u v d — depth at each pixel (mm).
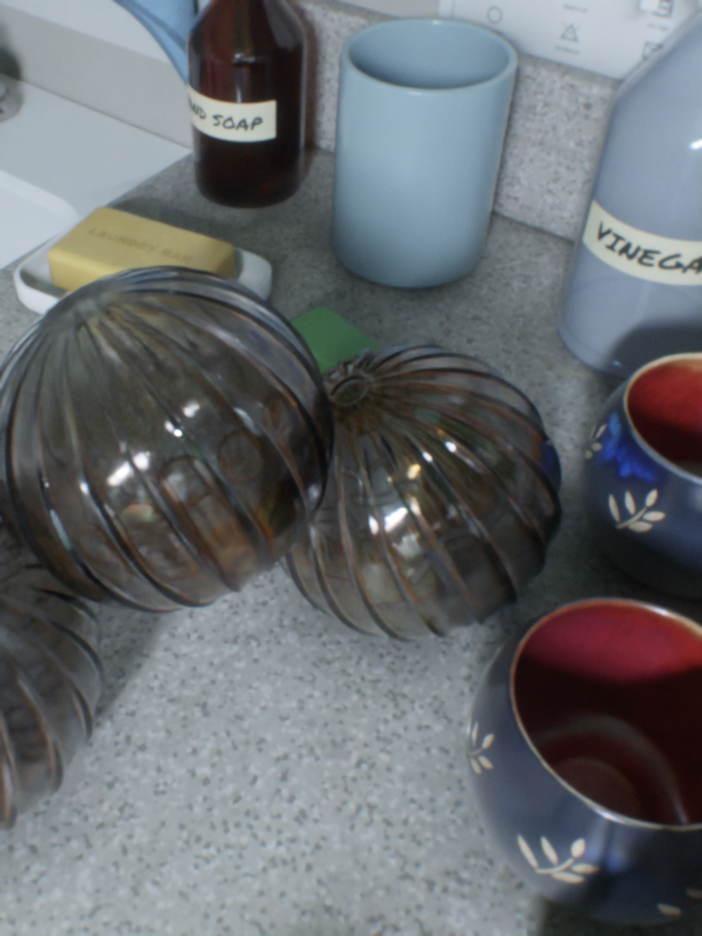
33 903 343
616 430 402
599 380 530
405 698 397
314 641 417
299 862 352
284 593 435
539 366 540
